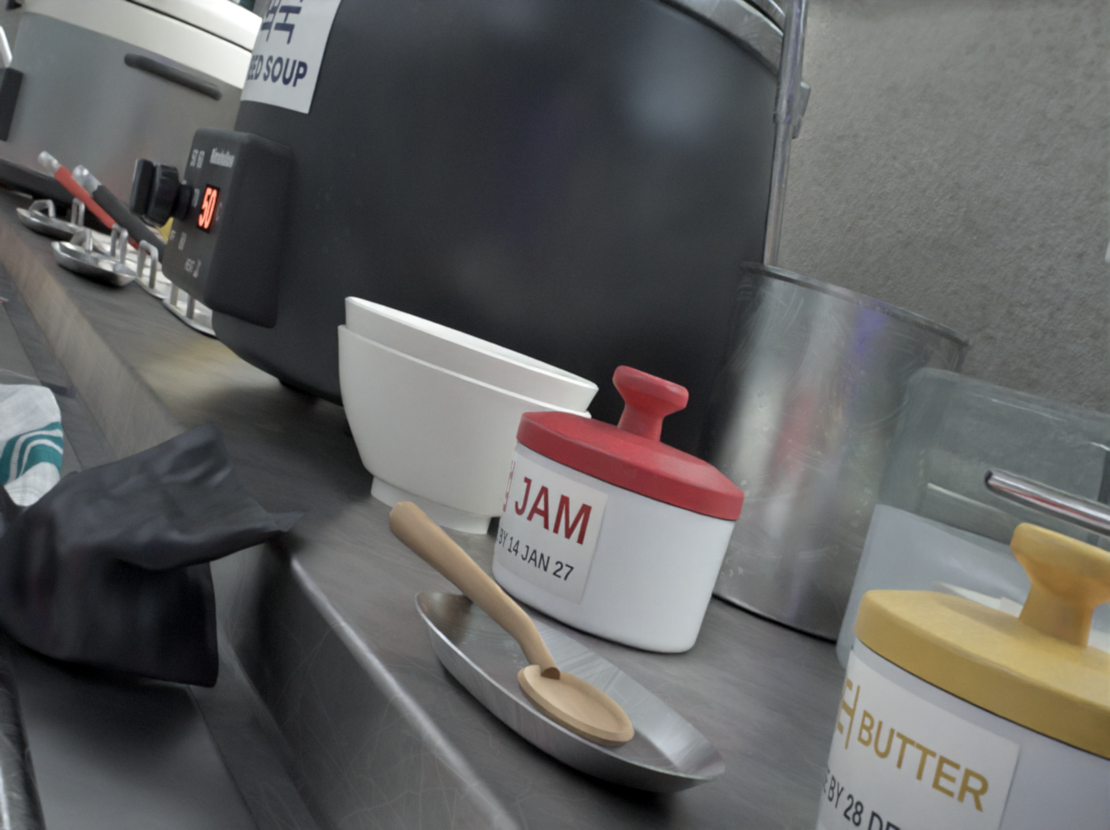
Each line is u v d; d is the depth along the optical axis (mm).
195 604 504
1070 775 305
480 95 753
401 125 761
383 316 610
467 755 335
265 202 789
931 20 1107
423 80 758
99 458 836
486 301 760
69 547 467
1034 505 506
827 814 345
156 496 486
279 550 483
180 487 494
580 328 773
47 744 410
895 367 688
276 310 801
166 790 408
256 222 789
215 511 488
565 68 756
